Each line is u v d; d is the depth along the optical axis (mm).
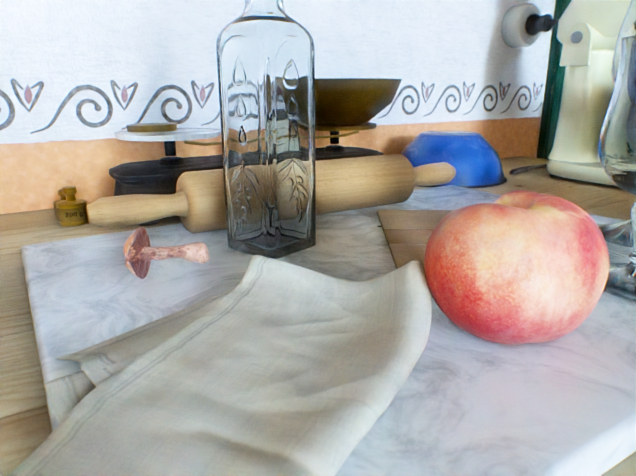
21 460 218
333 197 533
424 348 251
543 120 1189
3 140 637
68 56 652
